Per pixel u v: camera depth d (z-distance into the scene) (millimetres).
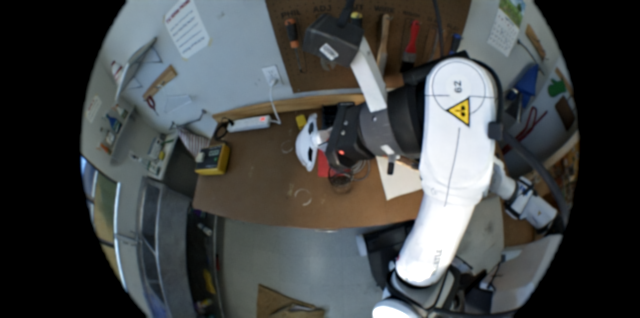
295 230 1209
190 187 1239
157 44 206
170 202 588
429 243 101
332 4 305
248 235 1180
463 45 350
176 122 722
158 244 325
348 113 239
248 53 448
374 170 529
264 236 1180
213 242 947
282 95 670
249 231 1203
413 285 97
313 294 864
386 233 972
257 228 1221
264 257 1065
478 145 66
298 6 304
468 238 891
